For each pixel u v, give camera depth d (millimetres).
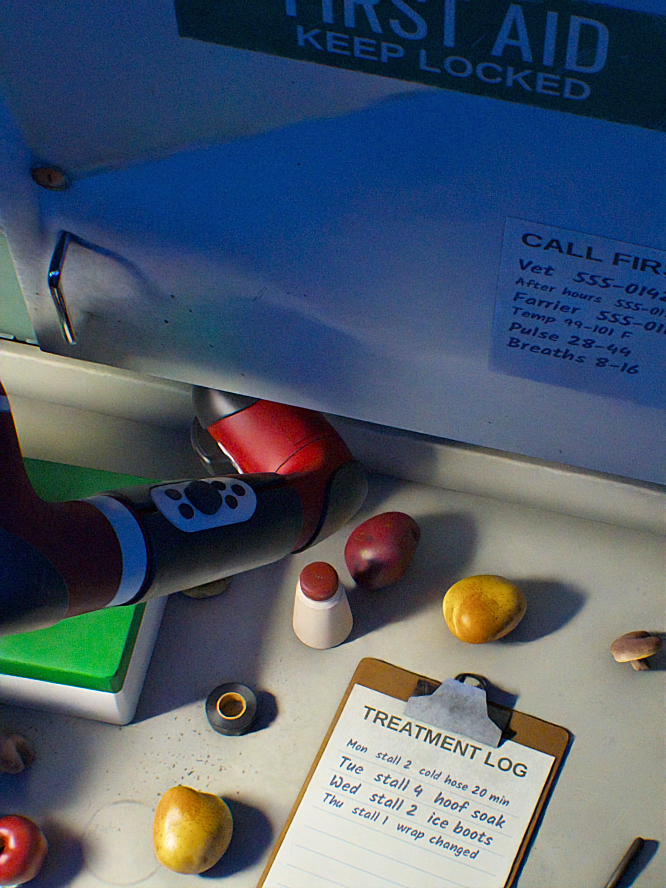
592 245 1316
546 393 1497
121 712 1930
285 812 1924
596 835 1918
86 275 1505
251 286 1463
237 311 1499
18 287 1977
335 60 1211
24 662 1855
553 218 1300
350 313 1463
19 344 2068
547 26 1139
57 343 1609
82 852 1903
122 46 1249
